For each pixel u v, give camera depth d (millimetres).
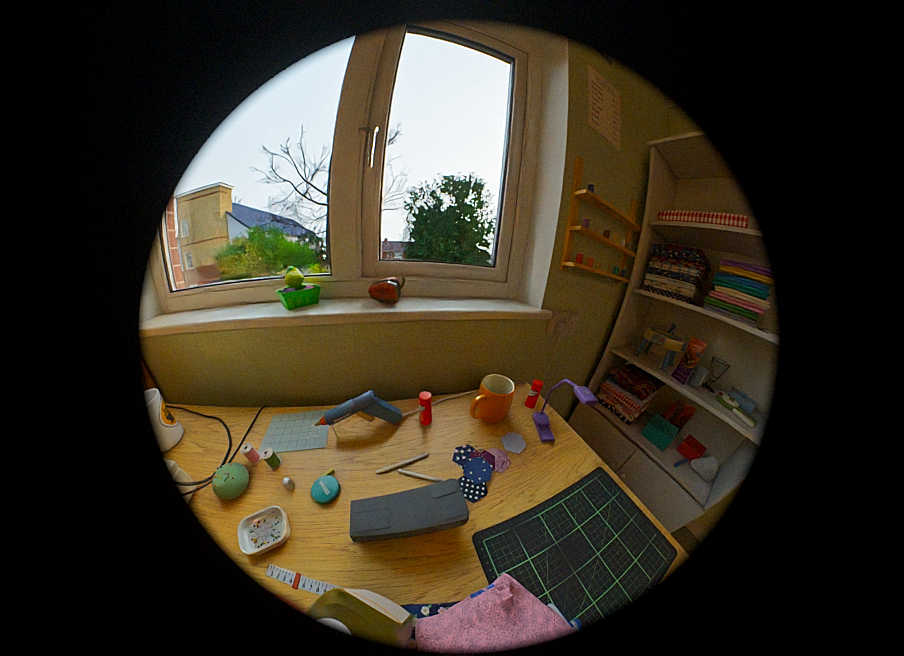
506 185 554
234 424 258
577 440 354
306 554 125
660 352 754
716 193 351
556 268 570
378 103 325
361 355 487
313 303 451
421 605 104
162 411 135
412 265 584
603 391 871
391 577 130
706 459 386
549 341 706
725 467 320
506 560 158
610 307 766
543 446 344
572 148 400
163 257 229
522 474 286
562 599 102
